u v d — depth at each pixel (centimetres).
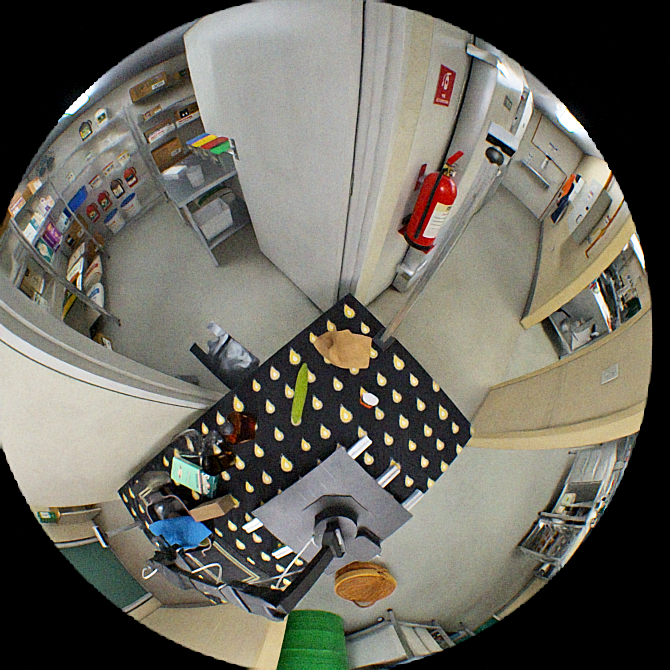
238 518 56.8
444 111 39.2
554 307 112.5
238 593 17.3
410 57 15.5
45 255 64.7
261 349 154.9
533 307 145.7
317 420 69.8
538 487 99.3
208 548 45.2
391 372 74.8
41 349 13.7
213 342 156.6
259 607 15.2
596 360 36.9
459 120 44.1
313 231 97.2
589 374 39.6
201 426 68.4
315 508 55.6
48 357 15.7
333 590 87.1
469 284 173.6
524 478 108.0
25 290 44.4
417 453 64.9
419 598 72.2
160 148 155.1
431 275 39.8
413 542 102.7
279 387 73.5
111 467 53.0
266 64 29.3
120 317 166.5
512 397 103.3
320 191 72.2
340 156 52.3
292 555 51.6
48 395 17.9
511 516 94.7
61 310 105.5
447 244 32.1
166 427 72.8
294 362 76.3
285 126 54.5
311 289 151.1
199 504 57.6
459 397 140.7
